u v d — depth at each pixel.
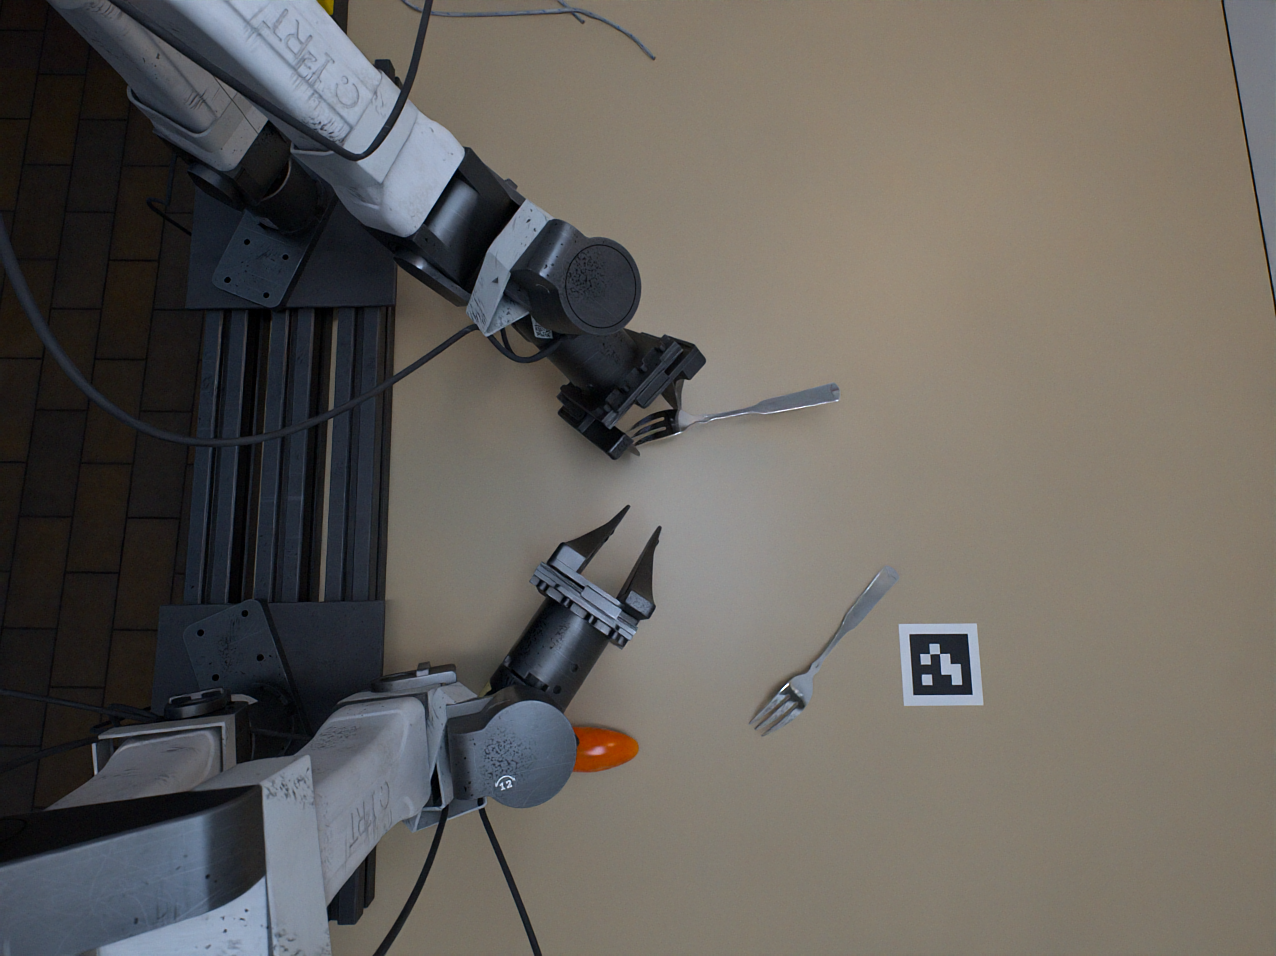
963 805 0.574
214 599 0.562
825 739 0.582
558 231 0.360
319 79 0.297
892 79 0.679
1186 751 0.580
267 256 0.591
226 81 0.260
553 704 0.375
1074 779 0.577
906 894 0.563
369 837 0.304
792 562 0.605
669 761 0.580
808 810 0.573
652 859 0.568
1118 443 0.621
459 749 0.352
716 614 0.599
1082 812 0.573
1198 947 0.557
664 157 0.666
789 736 0.583
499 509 0.613
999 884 0.564
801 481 0.617
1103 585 0.602
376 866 0.567
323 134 0.311
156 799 0.215
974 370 0.632
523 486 0.616
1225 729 0.583
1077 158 0.665
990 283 0.645
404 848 0.569
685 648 0.594
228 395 0.589
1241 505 0.612
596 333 0.380
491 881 0.565
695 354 0.466
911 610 0.599
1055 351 0.635
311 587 0.588
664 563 0.605
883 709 0.586
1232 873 0.565
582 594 0.427
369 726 0.359
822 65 0.681
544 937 0.559
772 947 0.557
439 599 0.601
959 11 0.690
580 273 0.368
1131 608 0.599
